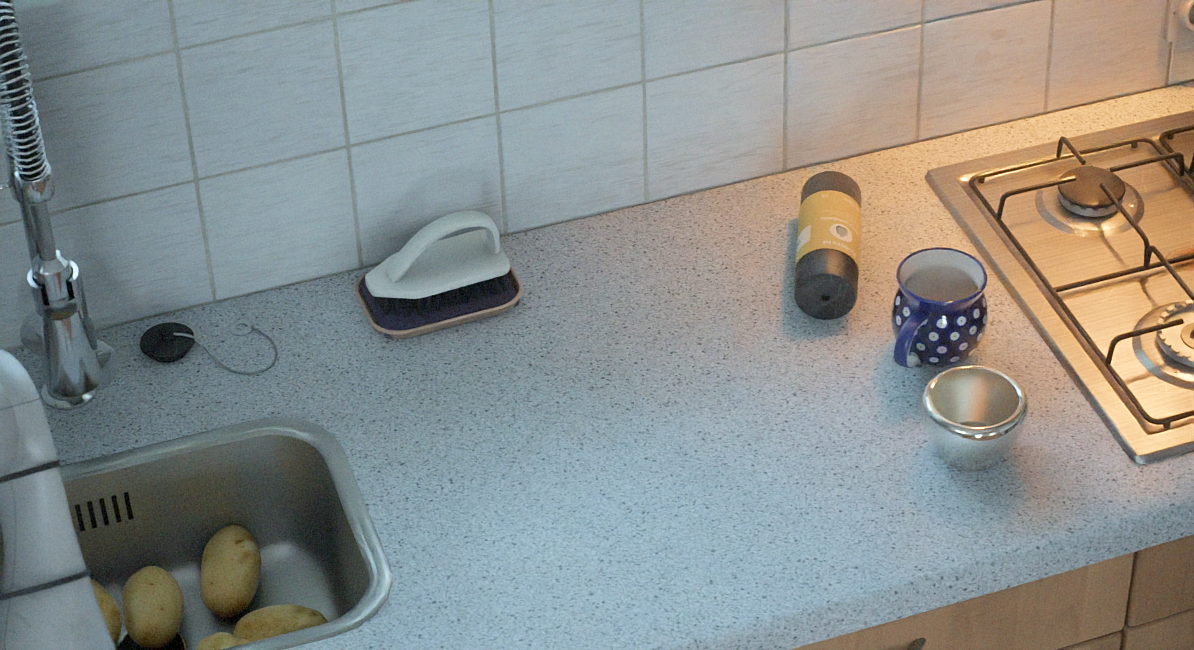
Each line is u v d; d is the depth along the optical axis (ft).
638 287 8.721
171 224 8.473
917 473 7.989
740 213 9.018
